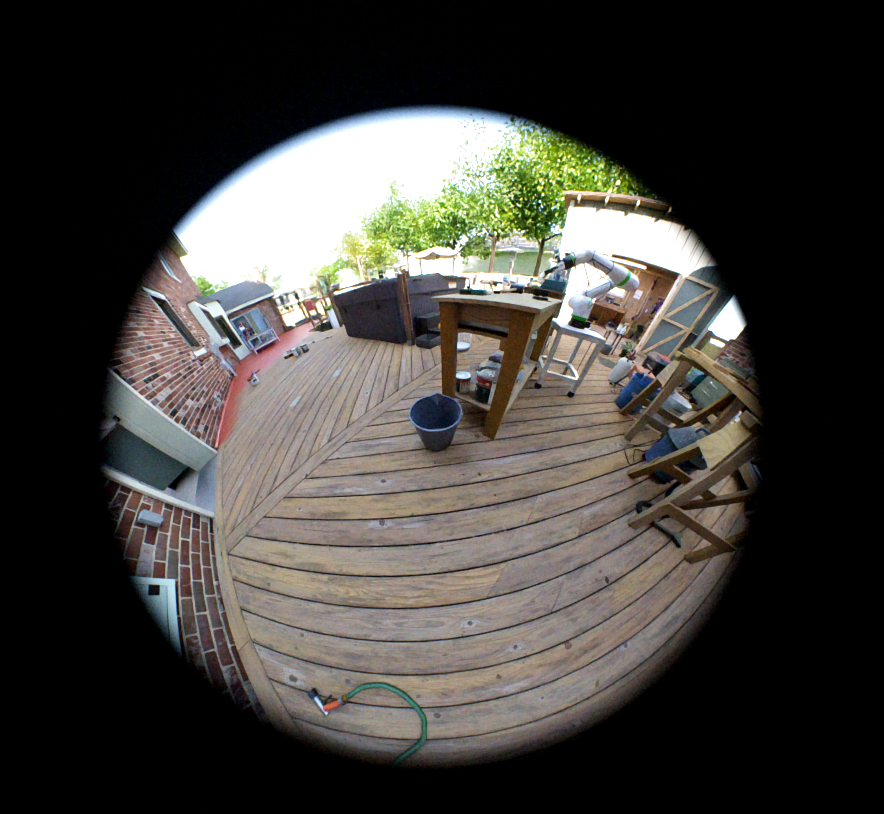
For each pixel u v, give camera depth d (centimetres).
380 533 73.4
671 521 51.1
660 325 168.5
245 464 105.6
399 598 54.6
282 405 159.7
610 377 153.2
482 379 86.9
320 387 173.5
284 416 144.1
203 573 42.2
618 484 74.5
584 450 93.7
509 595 51.9
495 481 87.2
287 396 172.2
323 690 26.5
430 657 38.8
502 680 30.3
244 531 69.6
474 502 80.9
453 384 96.6
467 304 59.7
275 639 36.7
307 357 267.6
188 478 96.5
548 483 82.7
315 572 60.8
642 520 51.6
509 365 64.7
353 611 50.2
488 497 81.8
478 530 71.7
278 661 30.5
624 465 81.7
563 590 48.7
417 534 72.6
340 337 330.4
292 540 69.3
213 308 317.2
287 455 109.1
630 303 296.9
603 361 191.9
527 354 155.7
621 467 81.2
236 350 461.1
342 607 50.9
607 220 119.1
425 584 58.2
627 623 31.1
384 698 27.5
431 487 88.1
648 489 67.5
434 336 223.2
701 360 36.7
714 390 78.5
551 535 65.2
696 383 118.3
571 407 122.4
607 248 155.2
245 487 90.8
